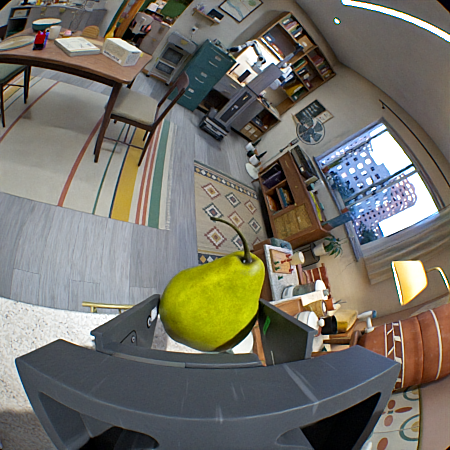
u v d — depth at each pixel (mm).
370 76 1363
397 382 223
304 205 1827
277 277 1070
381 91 1390
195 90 2063
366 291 1453
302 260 1229
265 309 105
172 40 1472
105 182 1130
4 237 519
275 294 992
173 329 98
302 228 1799
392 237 1256
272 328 89
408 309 1012
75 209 917
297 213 1878
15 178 626
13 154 618
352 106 1781
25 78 480
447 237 802
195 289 98
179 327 95
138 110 996
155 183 1446
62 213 848
